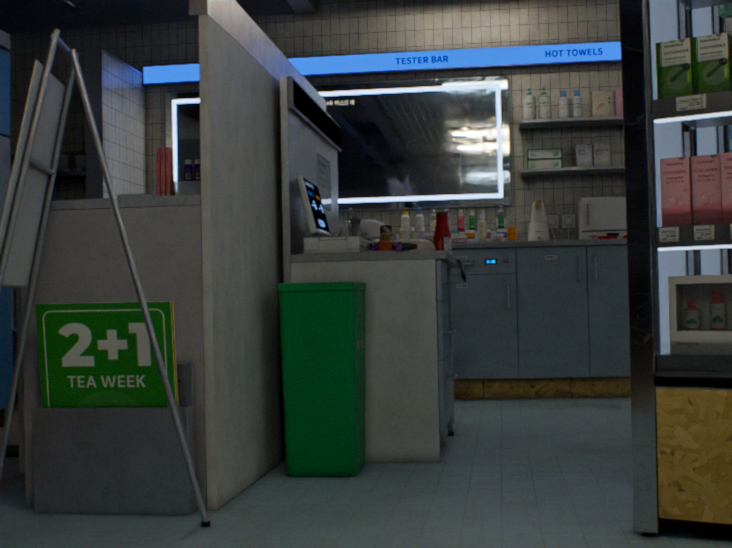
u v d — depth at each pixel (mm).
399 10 6519
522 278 5786
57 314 2854
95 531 2625
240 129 3247
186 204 2901
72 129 6797
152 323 2819
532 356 5769
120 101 6284
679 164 2427
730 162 2360
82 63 6798
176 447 2816
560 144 6365
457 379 5892
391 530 2578
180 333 2895
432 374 3648
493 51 6373
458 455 3781
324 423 3379
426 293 3657
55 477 2861
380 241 3854
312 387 3385
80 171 6418
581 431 4358
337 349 3374
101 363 2849
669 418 2407
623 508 2769
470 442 4112
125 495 2832
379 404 3671
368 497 3016
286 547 2421
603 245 5730
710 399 2353
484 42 6442
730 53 2381
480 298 5815
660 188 2586
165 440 2820
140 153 6621
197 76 6625
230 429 3038
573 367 5737
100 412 2847
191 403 2873
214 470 2874
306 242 3738
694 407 2374
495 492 3047
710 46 2383
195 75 6627
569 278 5751
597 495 2960
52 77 2638
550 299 5762
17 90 6856
